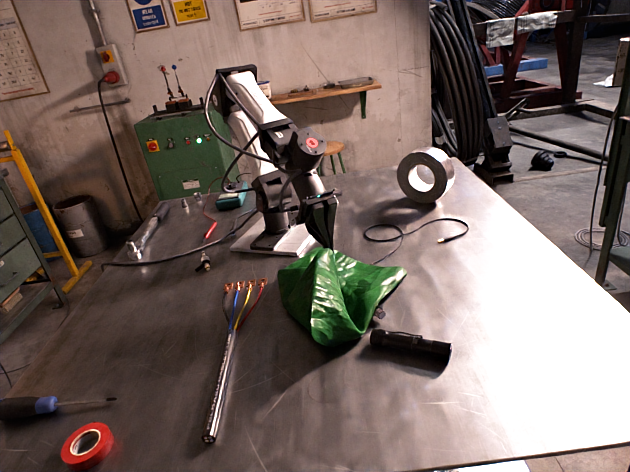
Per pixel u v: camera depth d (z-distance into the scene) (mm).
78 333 836
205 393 643
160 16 2677
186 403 631
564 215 2658
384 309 760
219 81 915
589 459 1280
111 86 2826
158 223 1293
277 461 523
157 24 2698
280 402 607
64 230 3092
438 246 927
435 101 4013
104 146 3082
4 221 2188
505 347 635
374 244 978
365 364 648
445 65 2759
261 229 1118
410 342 643
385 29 2752
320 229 803
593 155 3322
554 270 786
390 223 1061
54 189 3233
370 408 574
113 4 2642
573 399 536
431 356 642
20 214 2324
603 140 3767
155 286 957
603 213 1885
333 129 3063
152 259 1082
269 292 866
